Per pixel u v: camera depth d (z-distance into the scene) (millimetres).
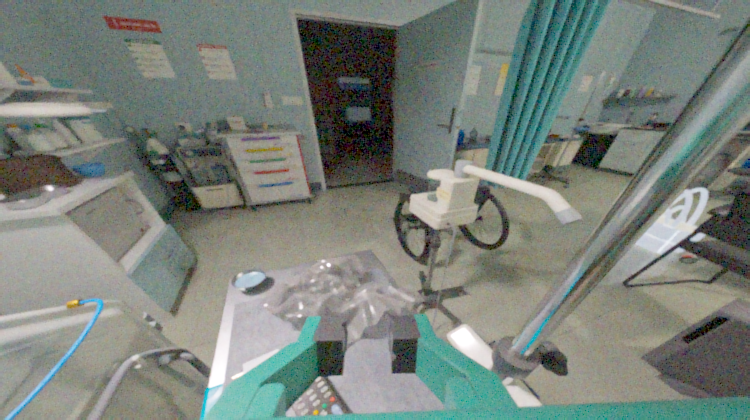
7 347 281
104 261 923
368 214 2373
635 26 3327
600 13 1633
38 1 1504
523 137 2103
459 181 730
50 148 1095
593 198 2780
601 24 3112
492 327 1172
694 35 3076
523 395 316
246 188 2212
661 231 1670
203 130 2230
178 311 1262
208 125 2175
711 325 801
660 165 135
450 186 734
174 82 1968
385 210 2463
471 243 1880
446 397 59
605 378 955
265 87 2209
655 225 1703
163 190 2337
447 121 2171
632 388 921
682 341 879
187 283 1459
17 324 306
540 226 2142
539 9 1543
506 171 2229
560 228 2108
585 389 918
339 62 5605
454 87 1985
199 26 1836
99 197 1028
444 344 74
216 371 343
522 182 559
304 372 72
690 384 886
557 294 215
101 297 1003
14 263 819
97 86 1822
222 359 359
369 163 4415
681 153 127
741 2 2732
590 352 1055
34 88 1050
